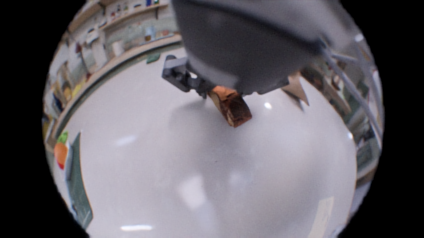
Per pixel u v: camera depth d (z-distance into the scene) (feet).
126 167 0.304
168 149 0.397
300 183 0.272
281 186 0.287
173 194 0.277
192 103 0.578
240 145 0.424
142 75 0.867
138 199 0.224
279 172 0.332
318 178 0.251
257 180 0.321
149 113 0.520
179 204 0.253
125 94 0.654
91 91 0.973
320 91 7.306
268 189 0.290
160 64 1.033
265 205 0.244
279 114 0.553
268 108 0.581
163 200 0.253
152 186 0.282
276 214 0.202
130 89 0.699
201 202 0.268
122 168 0.294
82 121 0.400
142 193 0.249
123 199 0.194
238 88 0.165
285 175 0.318
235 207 0.254
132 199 0.214
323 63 5.701
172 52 1.415
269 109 0.576
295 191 0.253
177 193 0.282
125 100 0.600
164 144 0.410
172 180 0.314
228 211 0.244
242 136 0.453
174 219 0.205
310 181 0.260
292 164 0.347
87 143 0.290
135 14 1.122
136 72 0.957
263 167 0.356
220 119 0.512
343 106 1.738
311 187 0.234
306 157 0.356
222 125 0.489
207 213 0.239
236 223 0.206
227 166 0.365
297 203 0.206
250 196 0.280
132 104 0.569
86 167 0.177
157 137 0.428
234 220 0.216
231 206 0.258
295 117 0.545
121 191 0.217
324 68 5.927
